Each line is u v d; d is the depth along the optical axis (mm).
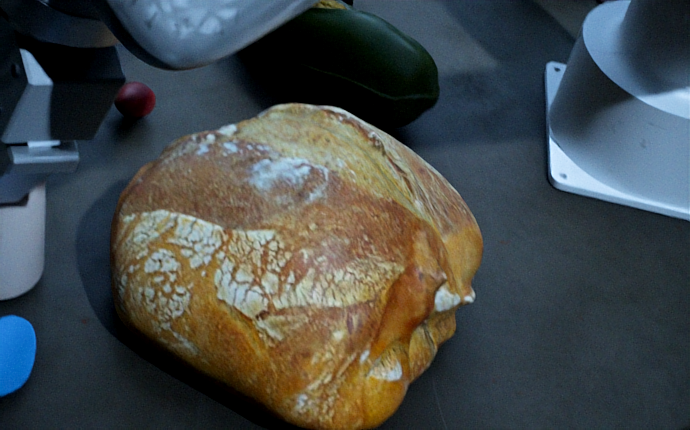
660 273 909
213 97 932
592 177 952
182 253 731
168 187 752
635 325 870
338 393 727
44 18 595
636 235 930
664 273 910
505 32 1060
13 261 752
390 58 911
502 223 909
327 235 727
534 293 870
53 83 618
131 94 878
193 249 730
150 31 547
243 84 948
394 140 809
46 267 797
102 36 608
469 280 810
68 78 621
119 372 757
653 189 941
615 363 843
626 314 875
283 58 940
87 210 835
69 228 822
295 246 723
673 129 909
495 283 869
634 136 920
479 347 828
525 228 910
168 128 901
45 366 748
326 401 726
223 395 762
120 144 881
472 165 942
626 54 926
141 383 755
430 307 754
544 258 894
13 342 747
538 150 969
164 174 759
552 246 904
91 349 763
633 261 911
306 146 761
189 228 734
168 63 560
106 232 826
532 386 816
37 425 720
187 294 726
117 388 749
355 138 790
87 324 775
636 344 859
